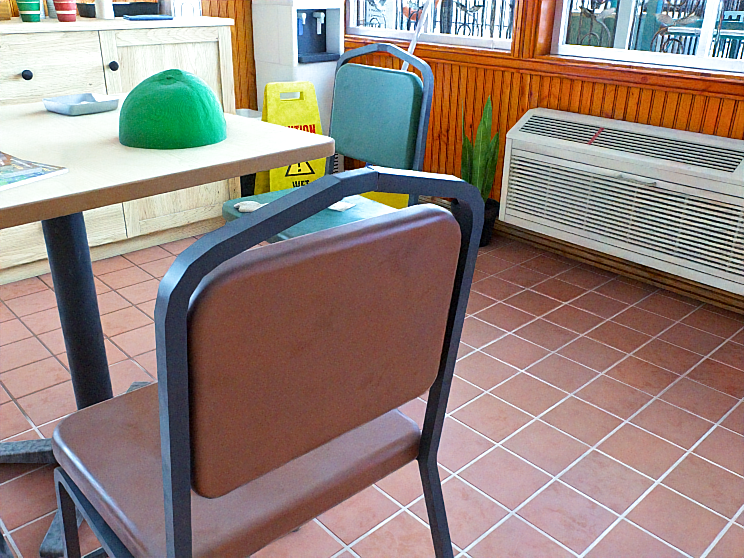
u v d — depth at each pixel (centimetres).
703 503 143.6
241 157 111.2
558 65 251.1
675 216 219.4
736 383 186.8
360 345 68.7
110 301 228.7
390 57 314.8
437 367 80.6
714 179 203.1
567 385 184.8
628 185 228.5
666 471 153.0
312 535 134.0
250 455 64.8
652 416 172.1
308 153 119.8
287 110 281.6
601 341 207.6
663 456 157.6
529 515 139.7
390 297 68.6
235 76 331.0
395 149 173.5
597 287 244.5
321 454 85.2
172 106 115.4
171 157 110.6
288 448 68.2
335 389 69.2
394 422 91.6
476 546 131.9
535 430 166.1
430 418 86.7
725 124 215.4
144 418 91.7
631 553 130.8
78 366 139.1
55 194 91.2
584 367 193.5
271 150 115.9
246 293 55.7
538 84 261.2
